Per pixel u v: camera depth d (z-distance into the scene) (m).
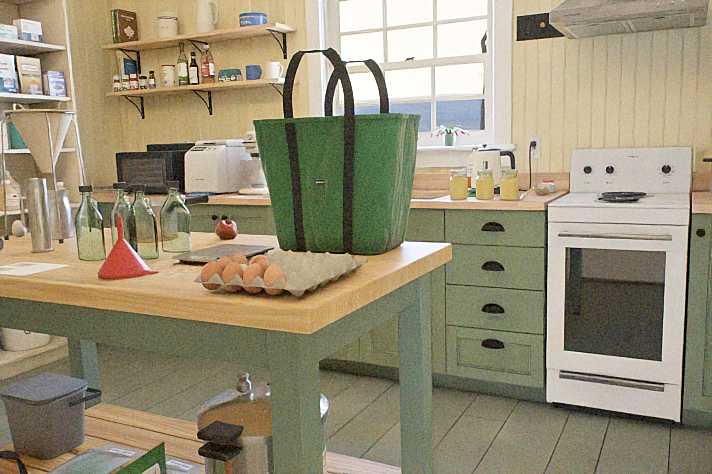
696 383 2.509
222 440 1.448
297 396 1.178
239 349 1.237
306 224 1.651
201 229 3.539
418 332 1.714
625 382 2.597
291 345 1.168
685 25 2.797
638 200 2.674
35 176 3.915
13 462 1.994
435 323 2.975
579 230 2.615
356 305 1.249
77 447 2.066
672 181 2.933
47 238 1.820
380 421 2.749
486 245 2.814
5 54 3.716
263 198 3.299
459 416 2.776
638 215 2.510
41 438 1.969
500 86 3.280
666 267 2.489
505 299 2.807
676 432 2.570
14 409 1.996
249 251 1.607
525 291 2.762
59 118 2.012
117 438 2.121
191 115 4.236
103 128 4.385
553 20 2.667
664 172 2.929
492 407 2.858
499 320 2.833
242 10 3.936
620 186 3.033
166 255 1.696
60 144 2.063
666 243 2.476
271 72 3.699
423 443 1.758
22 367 3.499
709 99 2.889
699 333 2.479
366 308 1.426
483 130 3.418
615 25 2.737
